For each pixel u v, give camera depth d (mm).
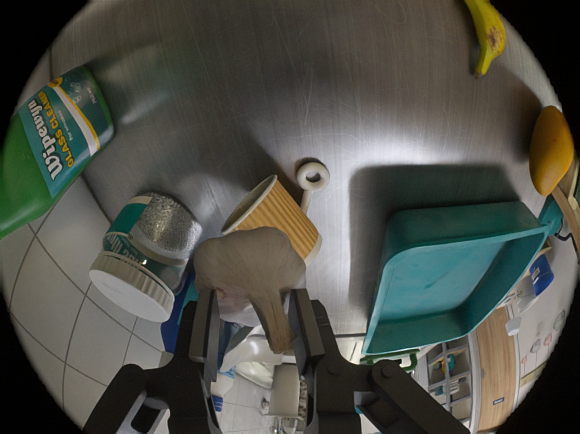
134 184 222
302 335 81
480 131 146
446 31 97
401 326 386
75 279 194
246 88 153
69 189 193
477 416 1175
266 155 191
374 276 296
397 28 108
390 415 62
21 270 101
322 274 300
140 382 51
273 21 117
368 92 146
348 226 238
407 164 182
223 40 127
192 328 82
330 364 68
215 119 171
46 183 96
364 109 156
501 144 147
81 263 209
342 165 191
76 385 128
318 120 166
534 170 124
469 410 1419
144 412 53
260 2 106
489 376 1432
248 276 103
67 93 102
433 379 2429
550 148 89
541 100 89
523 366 814
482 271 274
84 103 124
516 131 131
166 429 263
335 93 150
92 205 236
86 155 140
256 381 769
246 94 156
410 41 113
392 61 127
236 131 178
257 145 185
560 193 545
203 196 227
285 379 648
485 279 283
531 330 929
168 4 99
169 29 116
